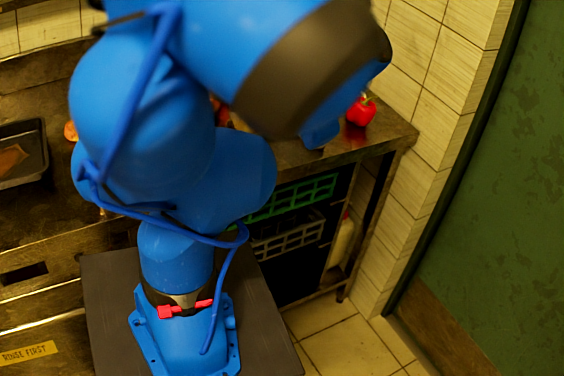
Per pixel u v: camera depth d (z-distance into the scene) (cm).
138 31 27.0
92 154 31.7
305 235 149.2
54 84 127.8
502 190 122.9
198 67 25.8
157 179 35.0
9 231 86.0
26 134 108.8
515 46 105.7
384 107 137.3
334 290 194.2
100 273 83.4
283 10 22.7
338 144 120.5
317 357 169.9
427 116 127.6
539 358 120.2
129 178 34.1
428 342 169.0
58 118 115.6
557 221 107.6
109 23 27.1
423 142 132.0
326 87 23.6
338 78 23.6
